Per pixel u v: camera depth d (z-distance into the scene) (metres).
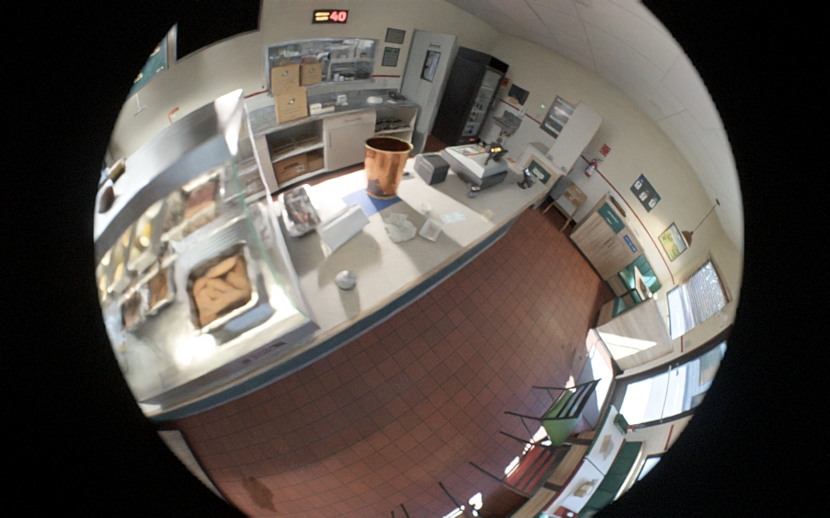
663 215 1.466
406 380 1.301
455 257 0.978
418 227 1.035
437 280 1.641
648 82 0.506
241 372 0.426
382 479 0.705
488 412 1.209
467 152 1.375
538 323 1.827
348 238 0.873
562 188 3.047
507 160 1.864
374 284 0.802
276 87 1.375
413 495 0.622
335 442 0.848
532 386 1.379
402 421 1.084
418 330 1.573
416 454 0.910
